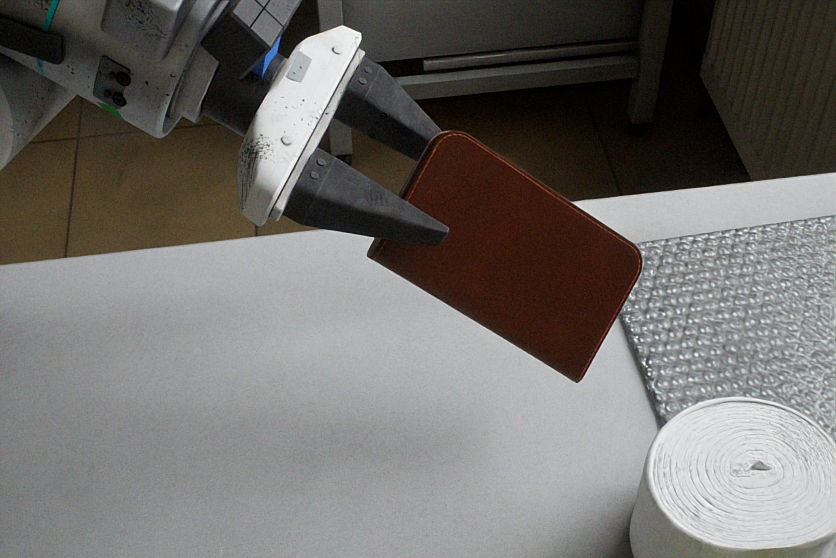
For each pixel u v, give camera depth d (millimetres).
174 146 2066
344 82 652
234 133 2089
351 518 694
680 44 2264
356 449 728
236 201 1965
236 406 752
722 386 760
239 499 704
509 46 1934
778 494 613
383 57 1912
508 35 1917
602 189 1977
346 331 795
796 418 645
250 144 583
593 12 1909
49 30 570
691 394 756
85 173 2018
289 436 735
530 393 757
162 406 753
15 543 684
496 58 1944
